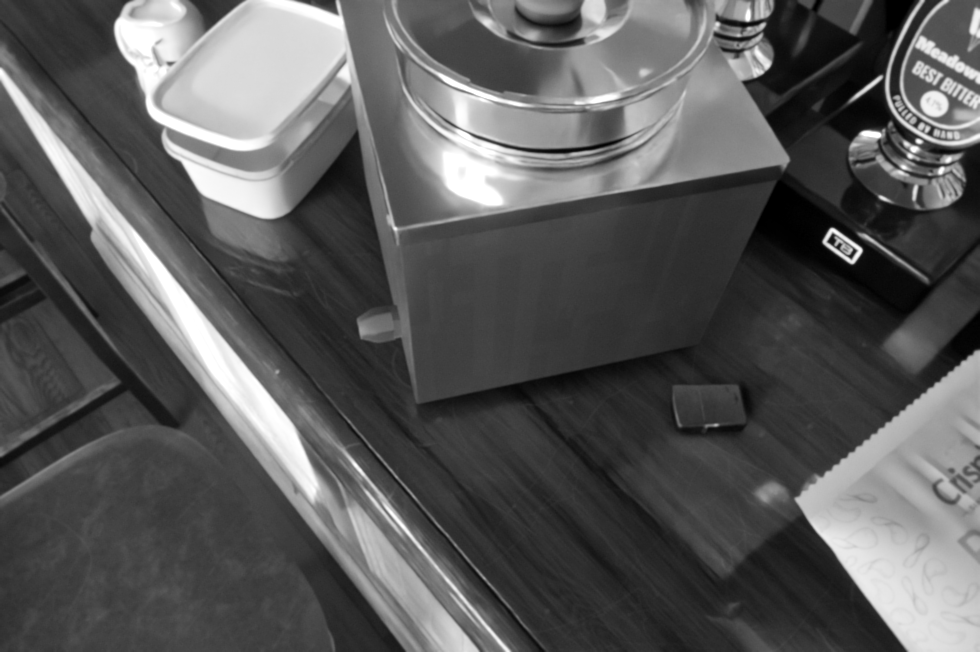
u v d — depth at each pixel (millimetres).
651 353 629
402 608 1322
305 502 1535
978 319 624
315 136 687
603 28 456
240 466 1719
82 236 2048
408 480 581
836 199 680
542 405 620
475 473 586
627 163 454
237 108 648
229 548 830
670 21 462
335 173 747
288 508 1671
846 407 630
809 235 708
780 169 464
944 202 676
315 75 674
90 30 847
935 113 606
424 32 449
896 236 660
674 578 550
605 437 607
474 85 415
